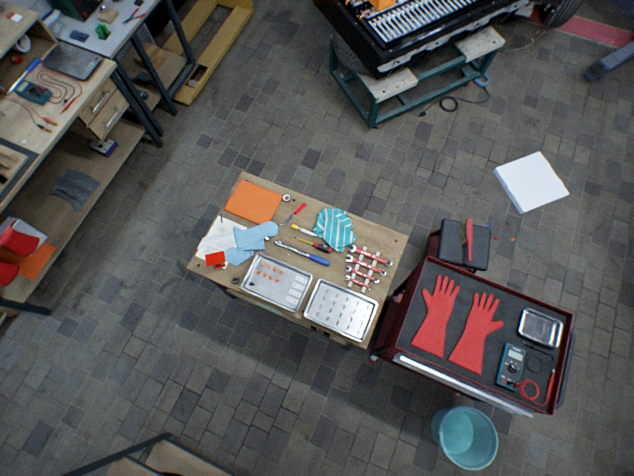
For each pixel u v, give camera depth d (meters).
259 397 2.339
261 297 1.713
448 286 1.693
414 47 2.280
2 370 2.407
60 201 2.583
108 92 2.231
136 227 2.747
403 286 2.184
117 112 2.359
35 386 2.372
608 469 2.185
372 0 2.308
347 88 2.976
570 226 2.719
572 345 1.632
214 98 3.149
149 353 2.437
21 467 2.215
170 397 2.343
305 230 1.852
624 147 2.949
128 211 2.793
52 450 2.245
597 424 2.270
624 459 2.201
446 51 3.307
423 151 2.953
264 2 3.538
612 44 3.316
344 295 1.751
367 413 2.302
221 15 3.484
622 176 2.858
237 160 2.938
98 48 2.221
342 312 1.724
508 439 2.245
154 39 3.388
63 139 2.761
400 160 2.925
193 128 3.045
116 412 2.316
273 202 1.918
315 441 2.251
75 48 2.184
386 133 3.014
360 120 3.058
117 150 2.723
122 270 2.634
